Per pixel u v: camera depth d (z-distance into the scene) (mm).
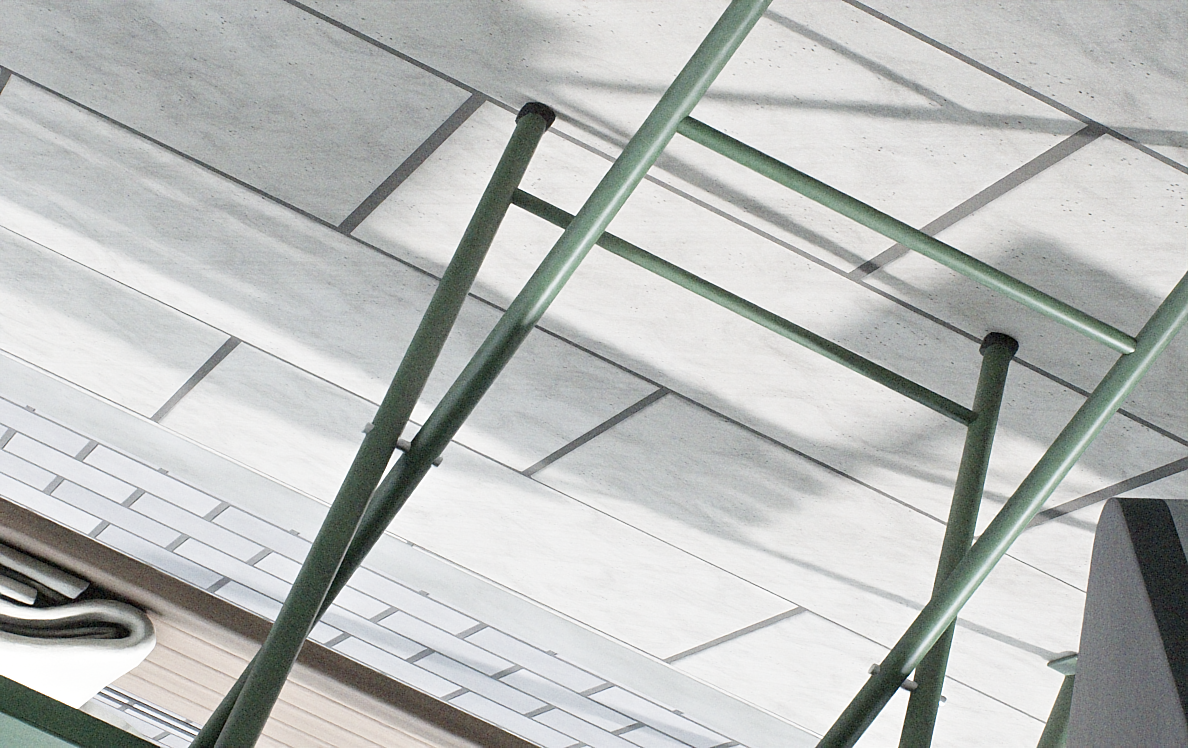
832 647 3391
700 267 2606
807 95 2256
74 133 2870
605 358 2879
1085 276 2347
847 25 2141
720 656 3577
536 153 2524
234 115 2692
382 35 2435
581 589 3551
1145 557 115
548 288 2062
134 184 2929
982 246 2367
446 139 2570
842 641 3359
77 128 2856
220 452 3611
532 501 3332
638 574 3420
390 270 2880
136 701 5010
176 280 3127
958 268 2069
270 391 3334
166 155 2833
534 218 2645
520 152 2383
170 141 2802
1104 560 121
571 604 3619
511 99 2451
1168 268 2284
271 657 1893
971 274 2070
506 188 2342
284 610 1933
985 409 2414
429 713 2460
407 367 2146
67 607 2438
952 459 2777
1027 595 3015
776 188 2415
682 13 2216
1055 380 2542
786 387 2772
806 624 3353
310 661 2445
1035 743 3427
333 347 3130
